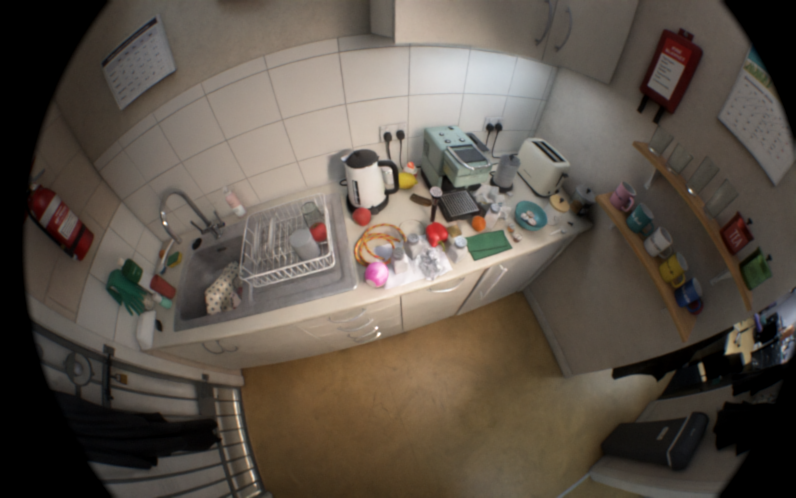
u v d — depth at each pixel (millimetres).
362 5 432
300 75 558
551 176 875
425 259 760
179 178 597
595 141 759
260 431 962
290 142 750
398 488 857
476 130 1003
